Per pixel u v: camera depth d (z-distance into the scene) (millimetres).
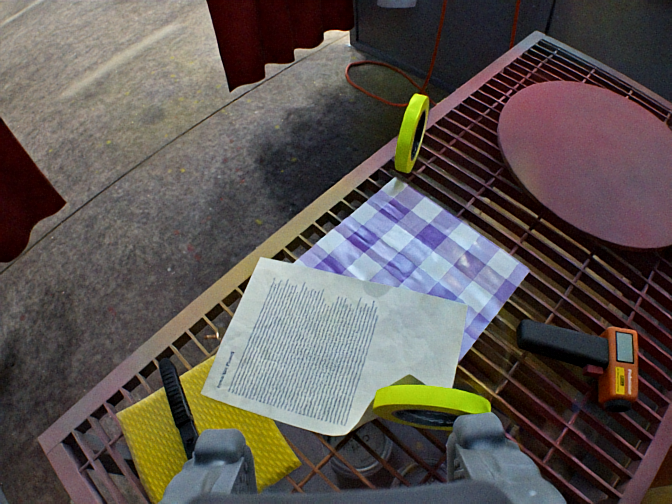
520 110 712
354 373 519
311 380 517
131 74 2382
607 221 578
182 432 466
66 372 1400
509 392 1078
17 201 1473
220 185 1838
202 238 1692
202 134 2026
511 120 698
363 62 2271
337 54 2341
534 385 976
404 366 520
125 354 1436
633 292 560
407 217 640
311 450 1047
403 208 650
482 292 569
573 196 605
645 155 650
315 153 1912
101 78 2395
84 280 1609
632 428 464
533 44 902
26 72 2575
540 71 848
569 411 1261
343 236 626
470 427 123
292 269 601
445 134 744
